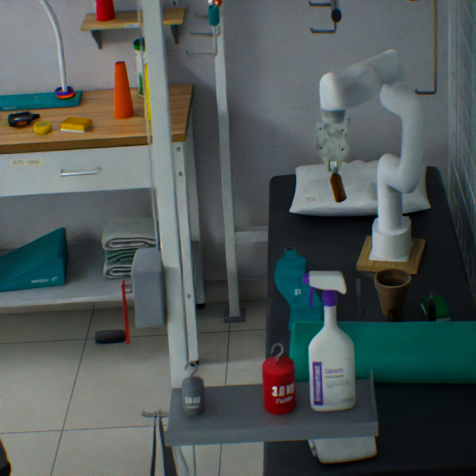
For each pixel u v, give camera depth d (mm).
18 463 4446
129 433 4553
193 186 5115
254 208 5200
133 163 4624
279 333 3836
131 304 5351
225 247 5261
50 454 4478
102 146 4599
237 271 5295
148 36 2692
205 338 5086
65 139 4601
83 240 5272
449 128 4907
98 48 4998
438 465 3217
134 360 4982
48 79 5047
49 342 5152
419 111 3926
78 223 5248
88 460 4430
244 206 5198
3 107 4896
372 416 2807
